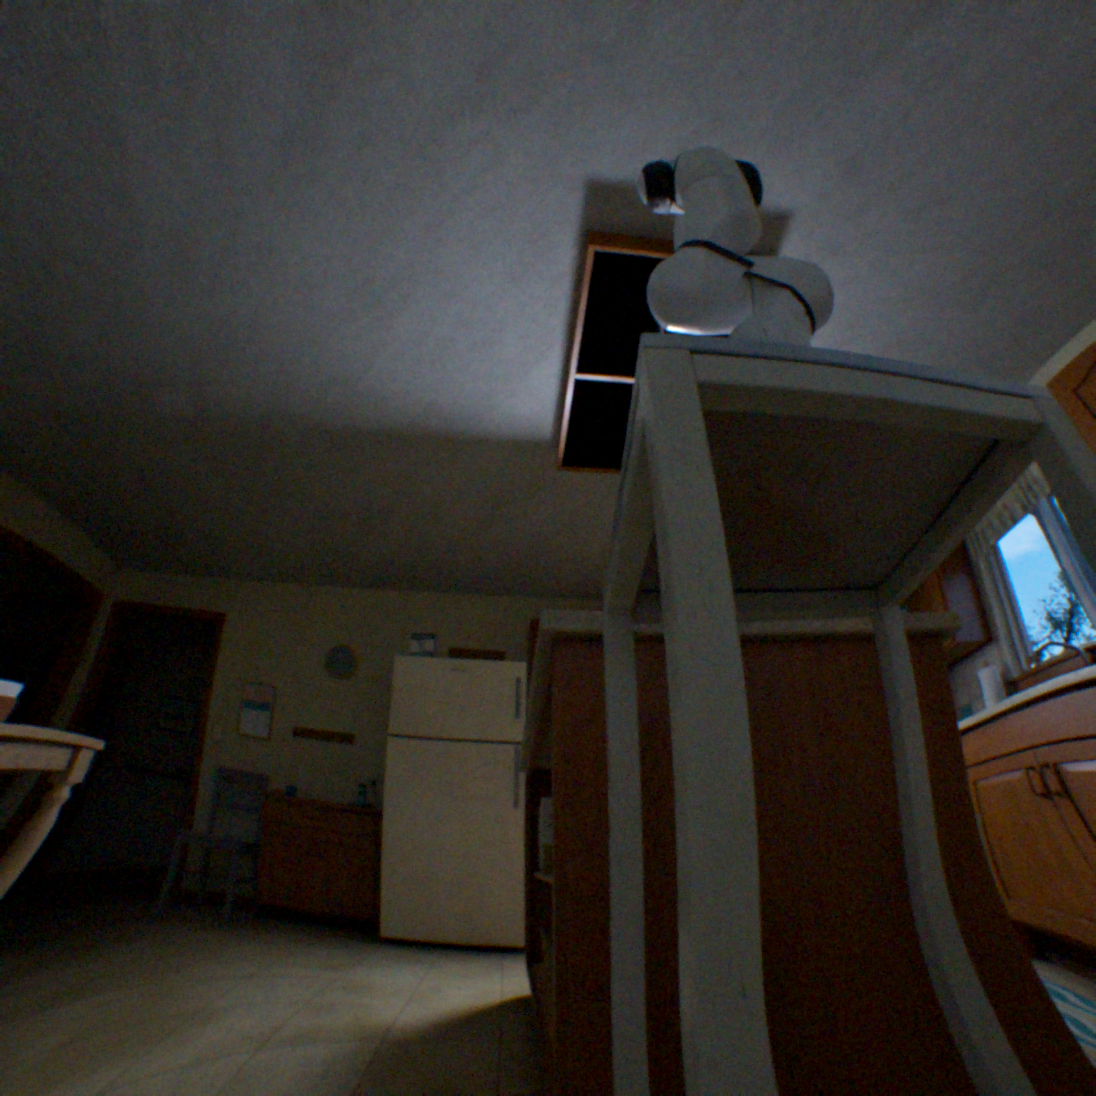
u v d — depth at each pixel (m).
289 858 2.876
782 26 1.273
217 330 2.178
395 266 2.028
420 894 2.629
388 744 3.042
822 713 0.927
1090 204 1.675
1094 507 0.335
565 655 0.942
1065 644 2.031
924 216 1.726
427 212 1.833
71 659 3.473
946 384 0.391
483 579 4.185
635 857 0.531
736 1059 0.178
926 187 1.629
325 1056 1.080
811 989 0.682
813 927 0.732
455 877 2.706
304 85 1.373
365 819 3.087
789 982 0.686
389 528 3.605
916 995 0.689
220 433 2.767
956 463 0.476
